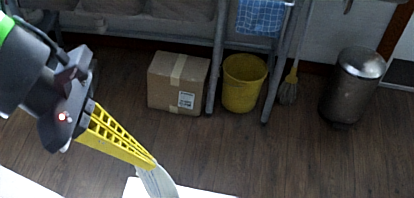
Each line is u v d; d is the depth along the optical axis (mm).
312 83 2393
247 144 2192
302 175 2051
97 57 2701
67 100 487
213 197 999
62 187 2163
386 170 2013
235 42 2338
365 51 1930
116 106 2437
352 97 2002
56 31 2634
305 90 2367
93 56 2711
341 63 1937
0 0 519
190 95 2205
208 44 2508
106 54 2709
